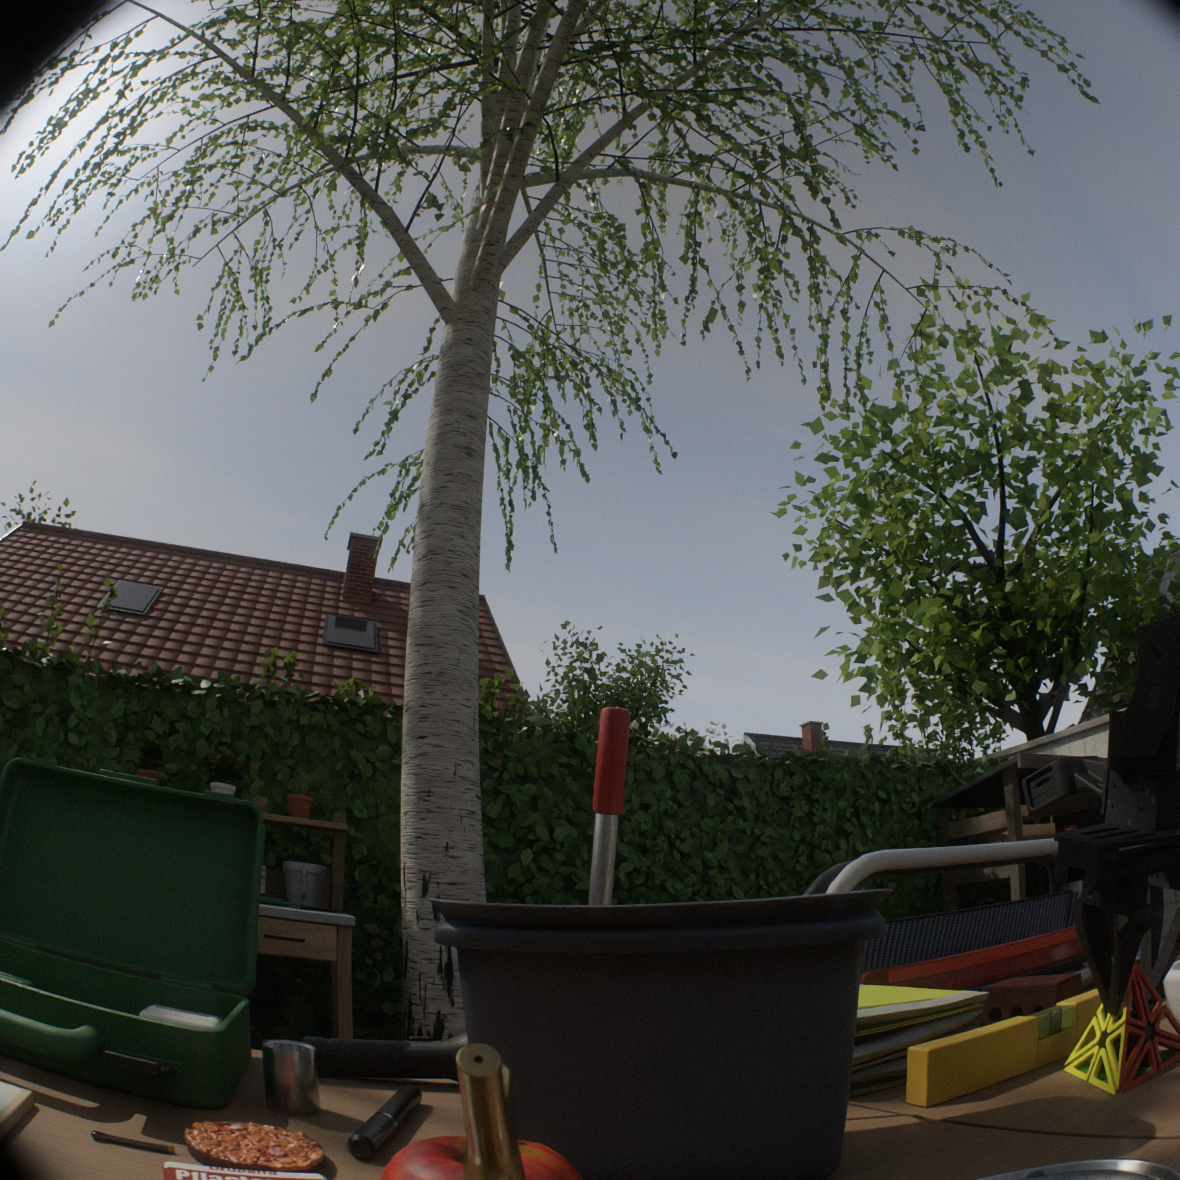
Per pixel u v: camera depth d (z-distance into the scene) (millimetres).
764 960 297
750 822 3513
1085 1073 336
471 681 2503
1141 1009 324
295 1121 314
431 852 2252
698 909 296
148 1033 291
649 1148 276
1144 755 345
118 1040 280
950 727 5856
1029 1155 240
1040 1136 260
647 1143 277
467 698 2470
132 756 2400
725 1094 282
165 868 514
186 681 2596
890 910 3717
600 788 630
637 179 3054
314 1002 2419
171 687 2566
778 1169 267
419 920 2189
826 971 292
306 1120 320
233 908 520
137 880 494
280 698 2765
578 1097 288
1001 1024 403
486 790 3048
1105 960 344
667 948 294
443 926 316
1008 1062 383
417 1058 450
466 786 2373
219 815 567
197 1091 290
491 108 2896
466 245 3071
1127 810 365
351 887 2670
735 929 294
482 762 3080
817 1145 268
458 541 2600
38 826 473
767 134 2744
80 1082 258
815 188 2673
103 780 513
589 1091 289
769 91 2667
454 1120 370
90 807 512
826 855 3623
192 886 516
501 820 3032
